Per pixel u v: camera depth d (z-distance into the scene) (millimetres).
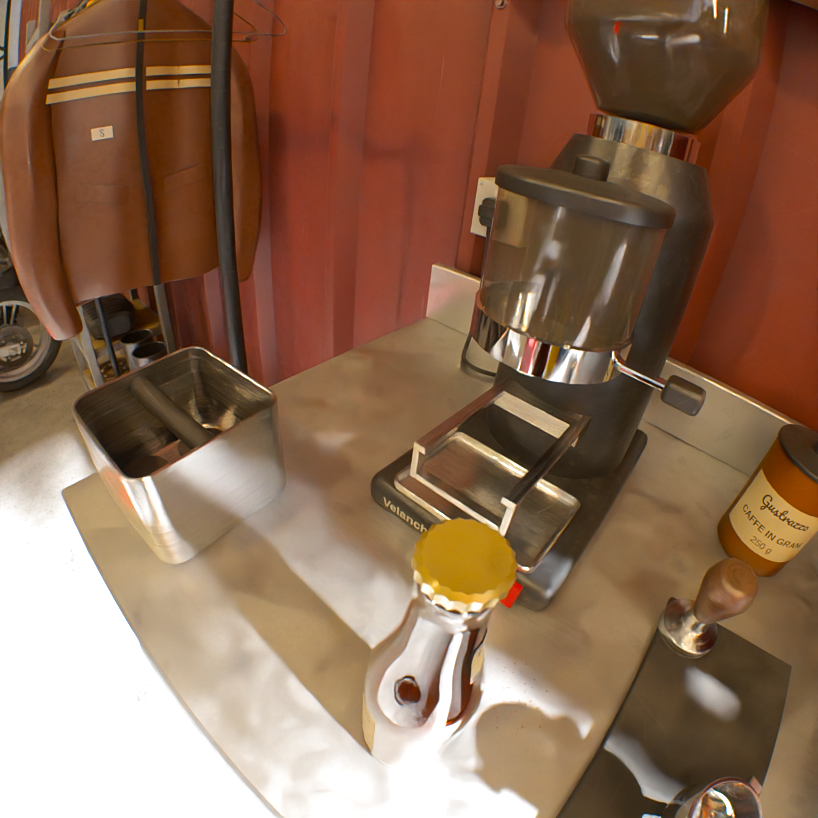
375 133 759
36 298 665
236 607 325
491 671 305
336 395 573
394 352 678
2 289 1530
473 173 634
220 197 549
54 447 1588
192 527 339
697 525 441
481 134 595
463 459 443
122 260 772
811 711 252
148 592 320
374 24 645
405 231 817
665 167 277
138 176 711
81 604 1086
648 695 281
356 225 888
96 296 774
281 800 213
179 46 629
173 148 750
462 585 121
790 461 333
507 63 522
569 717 275
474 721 272
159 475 291
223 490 354
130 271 801
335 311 995
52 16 1898
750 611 348
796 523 334
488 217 578
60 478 1462
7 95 438
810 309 433
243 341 698
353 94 724
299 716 263
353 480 456
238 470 361
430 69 629
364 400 571
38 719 768
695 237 298
